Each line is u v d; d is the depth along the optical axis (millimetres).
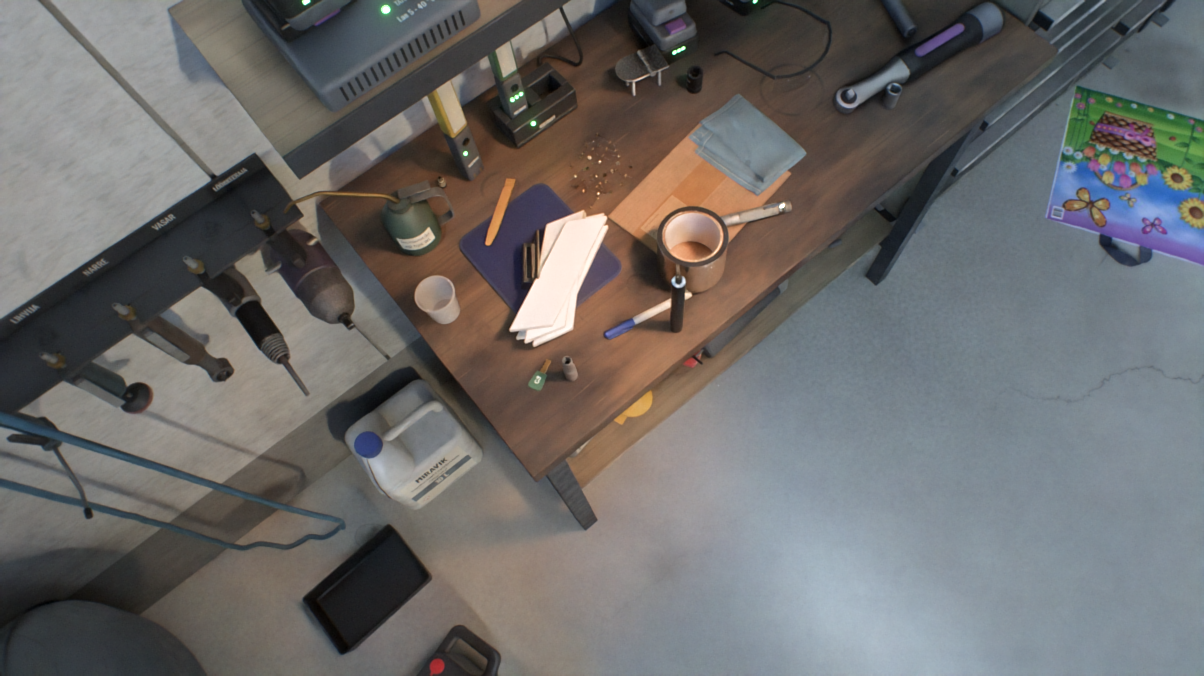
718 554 1851
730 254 1146
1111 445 1899
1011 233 2129
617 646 1786
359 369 1704
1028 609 1770
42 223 941
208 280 1051
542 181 1210
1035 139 2238
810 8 1313
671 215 1083
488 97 1277
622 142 1230
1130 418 1921
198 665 1481
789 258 1139
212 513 1739
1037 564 1805
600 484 1928
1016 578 1796
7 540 1333
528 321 1069
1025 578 1795
